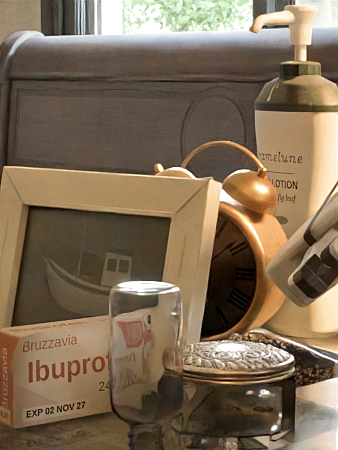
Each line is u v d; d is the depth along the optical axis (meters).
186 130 3.063
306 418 0.868
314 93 1.068
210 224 0.879
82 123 3.365
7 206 0.992
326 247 0.695
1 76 3.598
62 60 3.425
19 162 3.586
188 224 0.881
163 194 0.898
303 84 1.075
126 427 0.844
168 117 3.107
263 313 1.020
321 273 0.720
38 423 0.820
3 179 0.999
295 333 1.094
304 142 1.072
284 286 0.803
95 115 3.323
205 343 0.808
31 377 0.814
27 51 3.565
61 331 0.823
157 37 3.188
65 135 3.420
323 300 1.083
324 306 1.084
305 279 0.713
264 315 1.027
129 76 3.198
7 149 3.626
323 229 0.752
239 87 2.924
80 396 0.836
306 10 1.086
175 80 3.083
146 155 3.167
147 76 3.145
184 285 0.876
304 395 0.930
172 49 3.104
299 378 0.892
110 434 0.829
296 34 1.093
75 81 3.390
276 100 1.089
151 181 0.907
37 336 0.813
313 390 0.944
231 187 1.008
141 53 3.185
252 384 0.758
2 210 0.995
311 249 0.743
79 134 3.374
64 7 3.703
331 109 1.066
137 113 3.196
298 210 1.084
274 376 0.765
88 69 3.333
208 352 0.781
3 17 3.911
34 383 0.815
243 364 0.761
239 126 2.922
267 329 1.125
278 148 1.092
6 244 0.987
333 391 0.941
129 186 0.919
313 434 0.830
